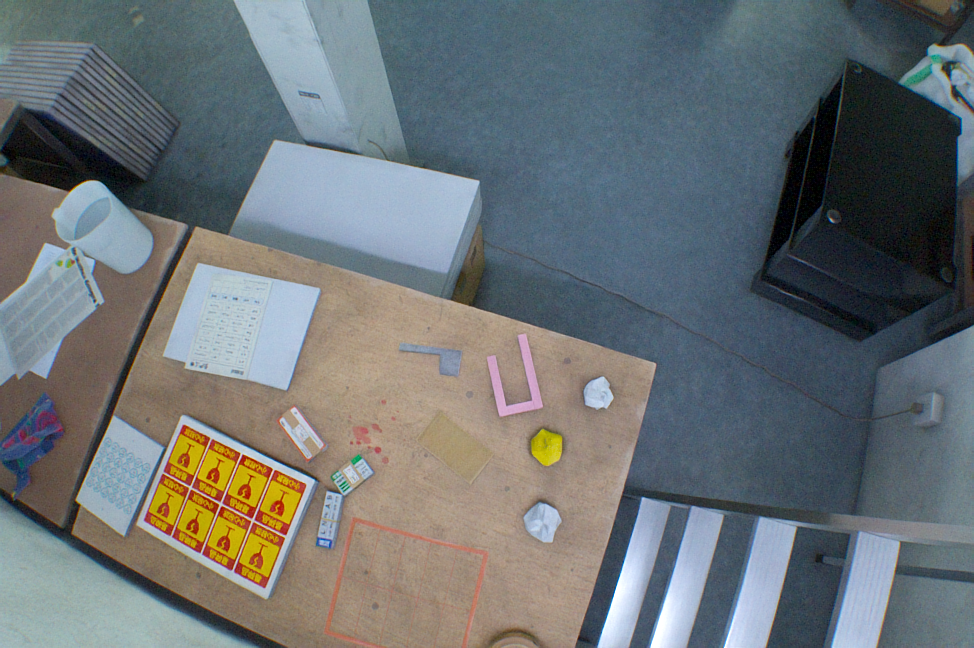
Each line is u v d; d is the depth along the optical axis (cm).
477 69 216.9
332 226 142.9
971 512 113.7
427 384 105.9
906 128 146.5
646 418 178.7
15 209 119.9
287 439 103.4
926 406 140.9
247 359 106.6
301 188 146.3
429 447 102.4
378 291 111.0
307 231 142.7
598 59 217.9
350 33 126.7
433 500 100.2
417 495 100.5
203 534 95.8
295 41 117.1
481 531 98.7
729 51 219.8
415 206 143.9
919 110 148.6
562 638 93.4
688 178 201.9
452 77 216.0
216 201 203.0
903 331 185.0
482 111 211.0
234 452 99.9
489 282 191.7
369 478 101.4
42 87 150.9
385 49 221.2
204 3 235.4
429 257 140.0
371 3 229.6
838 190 140.0
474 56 219.0
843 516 80.4
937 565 119.8
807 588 162.6
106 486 99.7
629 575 143.0
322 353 107.8
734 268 192.1
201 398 105.7
